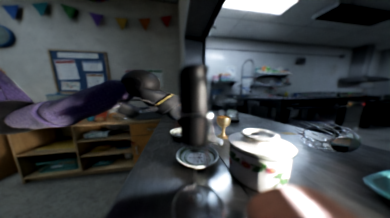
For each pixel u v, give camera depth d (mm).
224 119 350
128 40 1357
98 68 1341
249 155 159
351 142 235
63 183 1052
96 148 1258
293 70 2617
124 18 1287
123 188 174
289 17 1654
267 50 2421
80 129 1120
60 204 847
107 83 188
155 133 426
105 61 1337
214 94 2304
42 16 1186
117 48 1352
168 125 538
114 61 1370
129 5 1298
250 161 161
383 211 136
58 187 1006
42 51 1236
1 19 1137
